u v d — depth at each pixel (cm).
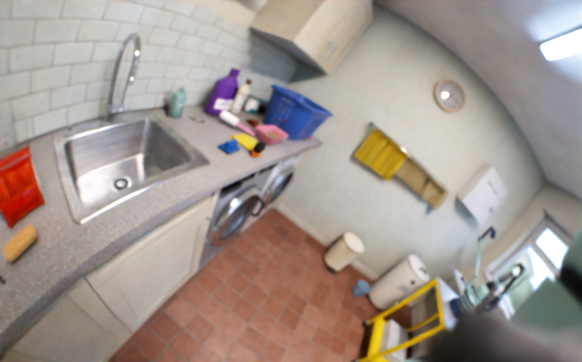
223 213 94.4
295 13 63.0
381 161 159.7
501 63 59.3
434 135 139.9
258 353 101.6
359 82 141.4
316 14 62.5
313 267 187.4
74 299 18.8
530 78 44.4
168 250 60.8
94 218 24.7
